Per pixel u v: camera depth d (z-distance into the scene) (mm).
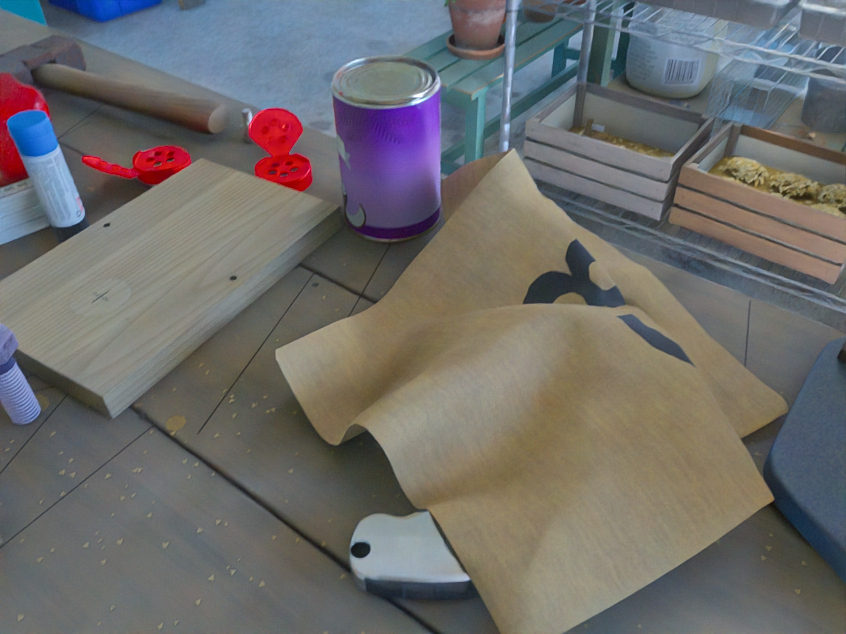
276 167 599
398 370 434
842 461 368
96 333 442
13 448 402
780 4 1462
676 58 2205
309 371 406
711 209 1749
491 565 320
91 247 508
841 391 403
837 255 1612
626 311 422
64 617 330
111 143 658
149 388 434
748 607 329
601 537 329
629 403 372
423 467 372
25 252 537
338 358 422
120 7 3393
